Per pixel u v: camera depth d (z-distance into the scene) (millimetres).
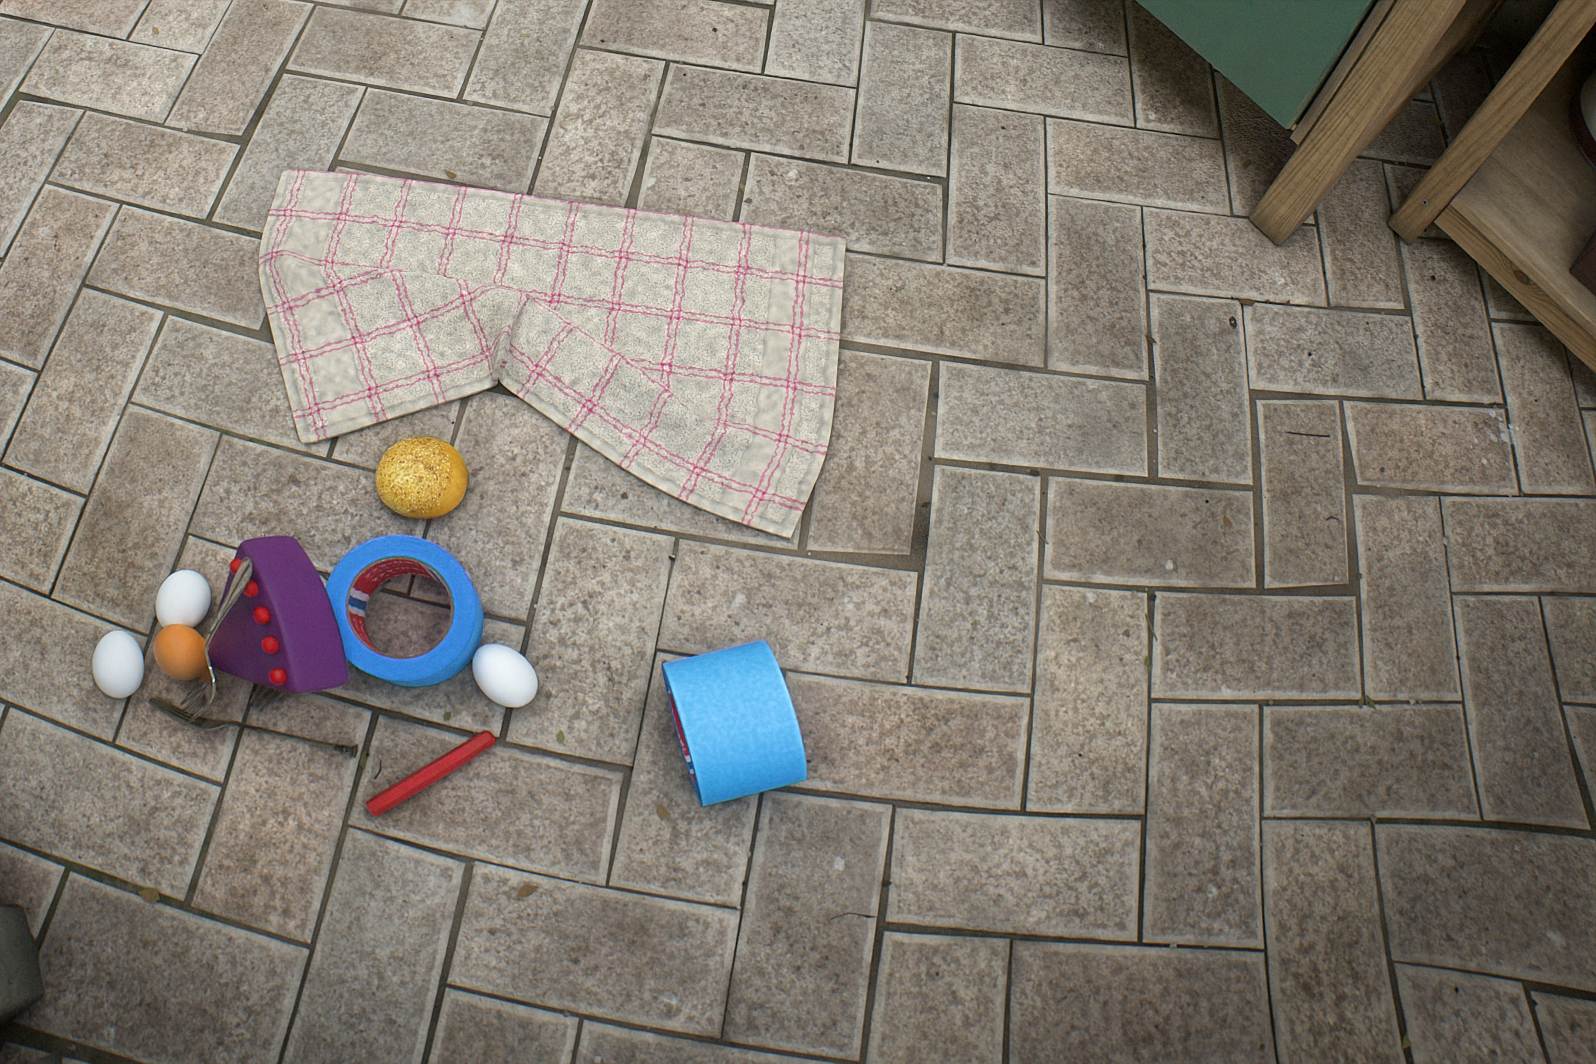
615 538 884
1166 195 1133
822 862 704
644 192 1122
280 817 700
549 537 886
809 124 1183
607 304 1027
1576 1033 610
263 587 716
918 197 1126
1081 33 1282
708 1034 617
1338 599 837
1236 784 733
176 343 975
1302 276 1067
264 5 1261
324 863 681
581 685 797
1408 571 848
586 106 1188
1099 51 1270
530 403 957
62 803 682
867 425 961
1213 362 1003
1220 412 968
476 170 1127
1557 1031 611
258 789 713
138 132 1133
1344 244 1092
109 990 602
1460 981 628
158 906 643
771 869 700
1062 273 1070
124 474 882
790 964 649
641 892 690
